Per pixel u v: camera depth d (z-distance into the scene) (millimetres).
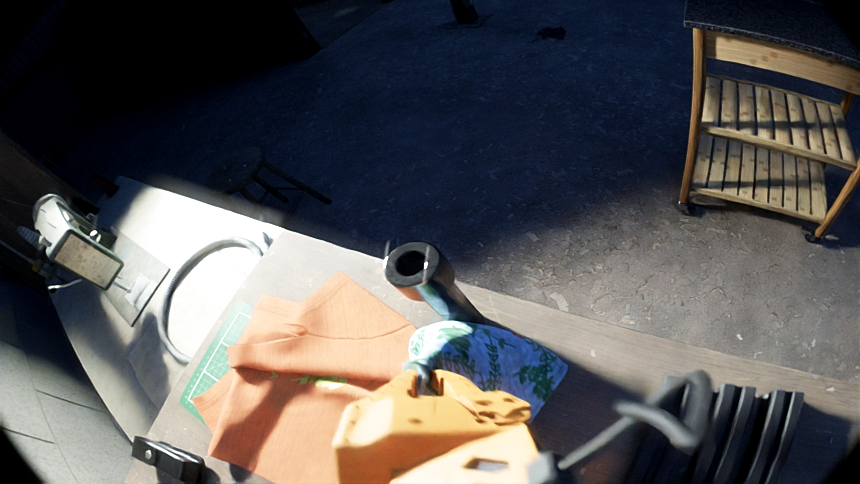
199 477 343
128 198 1116
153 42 3970
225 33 3155
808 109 851
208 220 840
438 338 258
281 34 3041
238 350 408
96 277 661
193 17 2980
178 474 331
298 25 3004
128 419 583
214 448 353
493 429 119
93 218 926
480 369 260
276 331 417
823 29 522
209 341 471
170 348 629
